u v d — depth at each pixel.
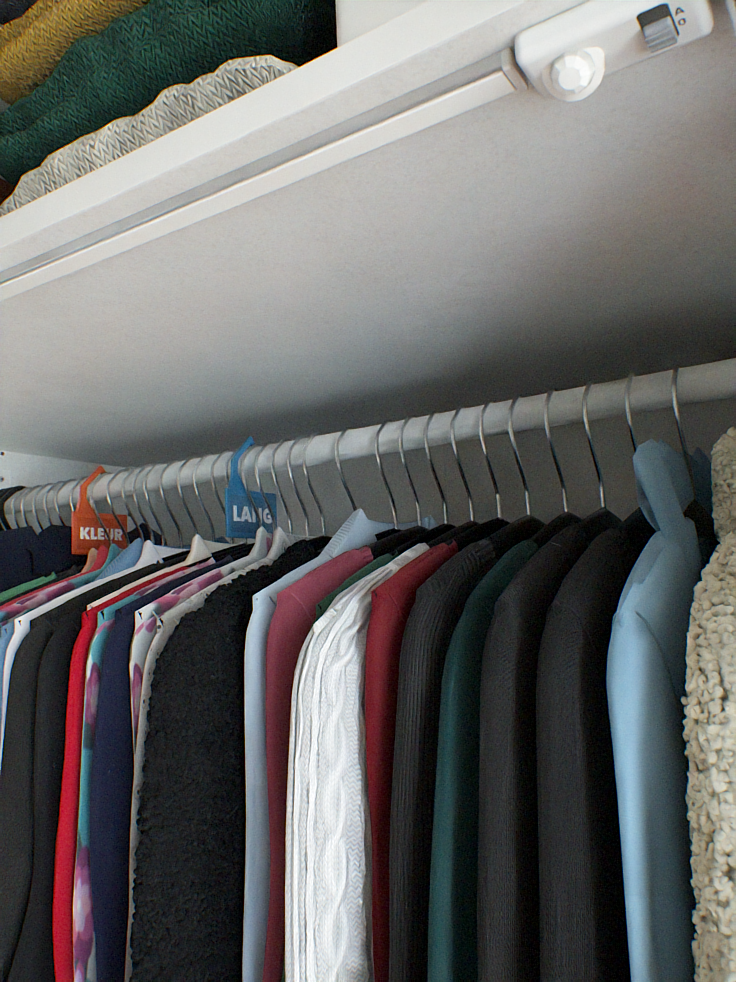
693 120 0.347
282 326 0.579
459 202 0.408
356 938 0.422
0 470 0.967
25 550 0.799
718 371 0.517
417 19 0.296
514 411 0.592
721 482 0.448
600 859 0.365
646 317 0.599
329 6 0.426
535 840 0.379
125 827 0.524
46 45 0.509
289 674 0.476
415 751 0.411
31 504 0.914
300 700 0.418
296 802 0.407
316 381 0.730
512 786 0.371
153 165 0.371
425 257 0.472
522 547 0.497
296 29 0.414
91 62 0.476
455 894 0.379
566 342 0.650
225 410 0.823
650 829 0.349
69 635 0.592
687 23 0.270
